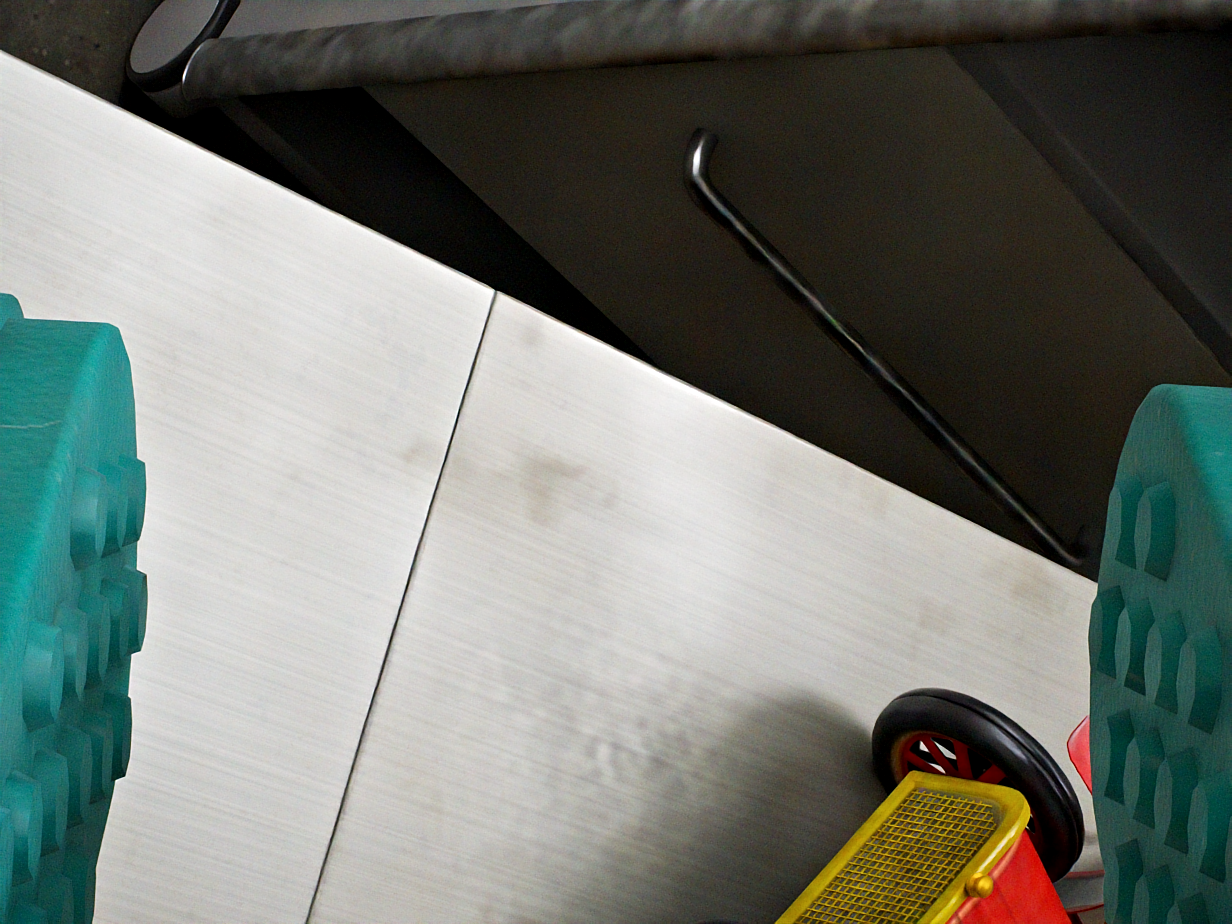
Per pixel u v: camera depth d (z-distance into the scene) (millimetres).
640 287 1445
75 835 91
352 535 573
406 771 584
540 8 1289
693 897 634
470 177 1425
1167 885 90
